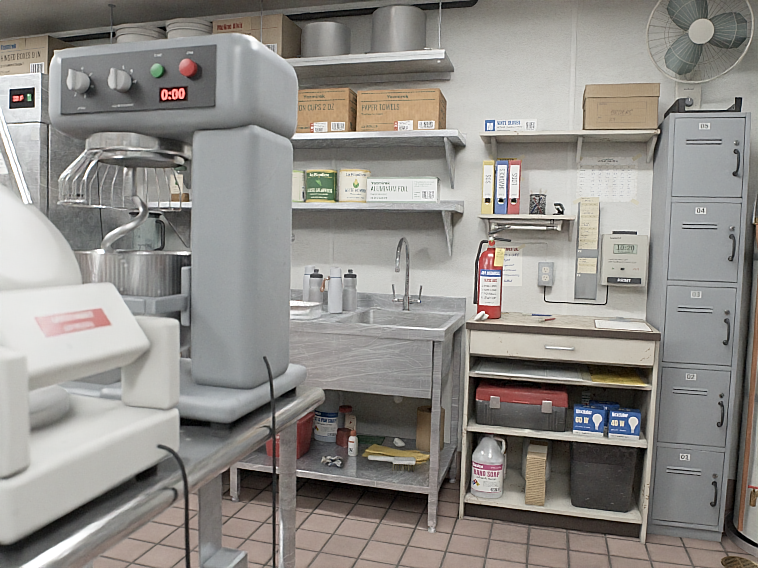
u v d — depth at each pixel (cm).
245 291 117.1
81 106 120.7
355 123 306.8
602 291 294.8
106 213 338.4
